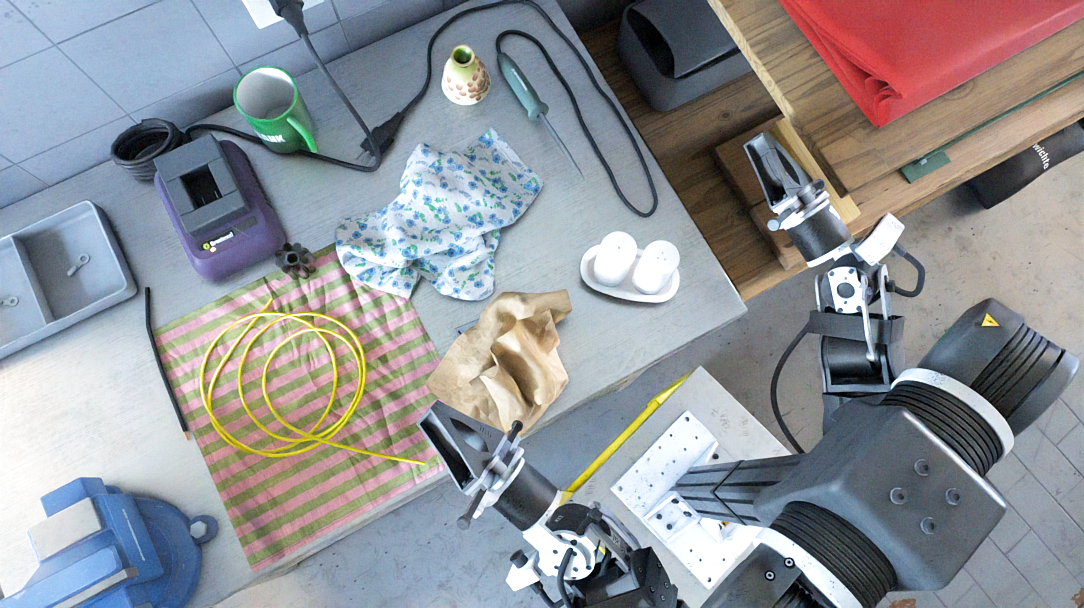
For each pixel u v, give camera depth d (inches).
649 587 27.39
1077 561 68.45
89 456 34.78
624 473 50.44
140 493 34.47
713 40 47.06
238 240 35.79
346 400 35.83
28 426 35.00
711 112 50.94
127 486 34.52
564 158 39.40
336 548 66.21
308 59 39.98
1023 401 23.11
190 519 34.28
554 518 28.52
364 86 39.97
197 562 33.41
